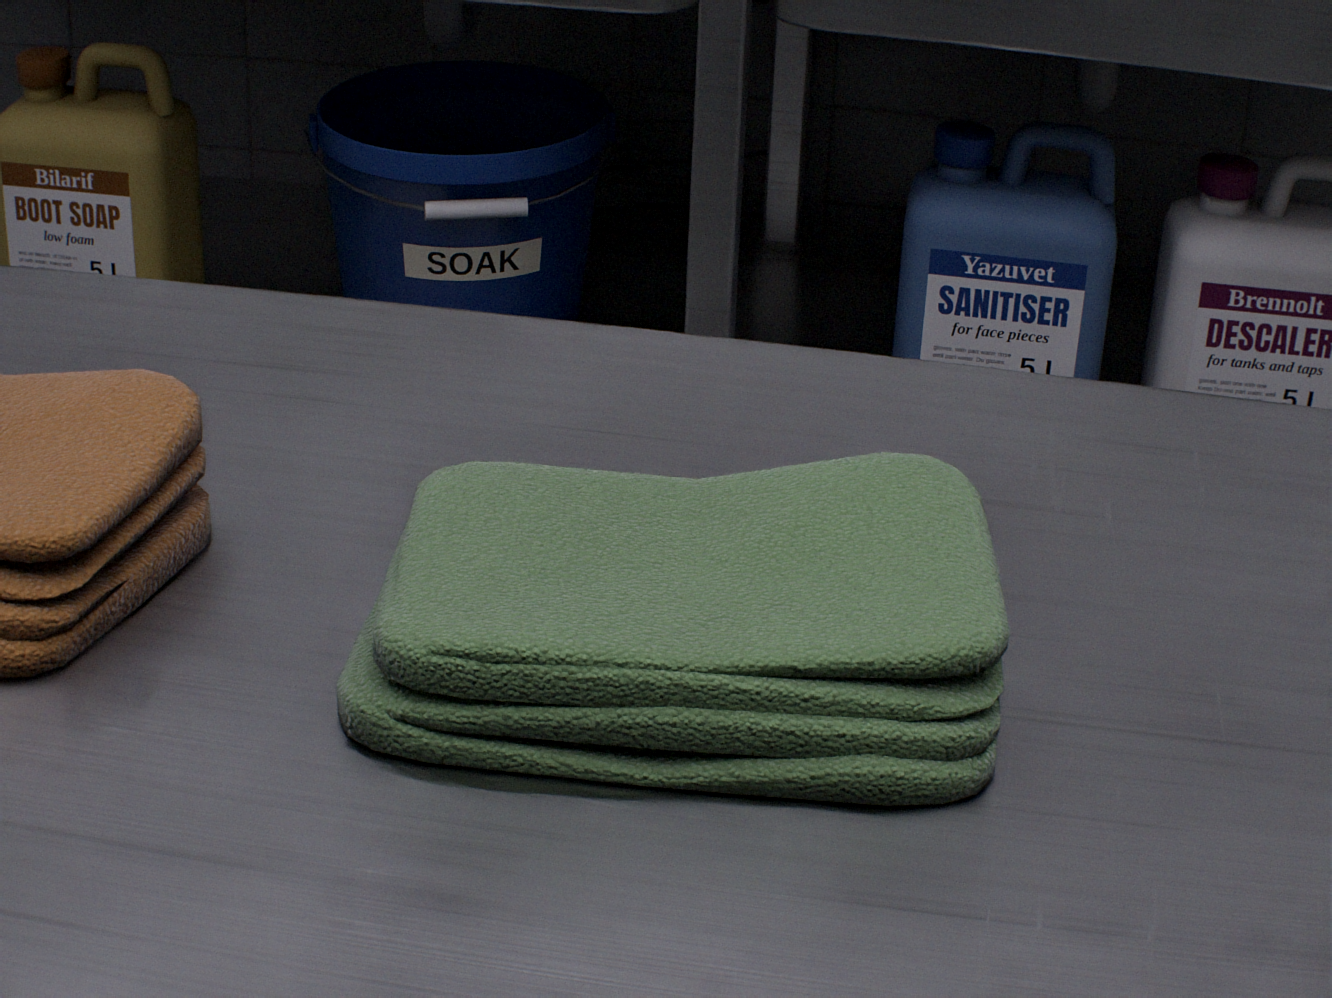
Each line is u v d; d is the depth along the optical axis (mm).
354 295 2000
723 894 319
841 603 349
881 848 330
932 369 477
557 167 1905
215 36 2376
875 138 2299
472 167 1867
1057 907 318
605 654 337
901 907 318
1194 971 306
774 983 302
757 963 306
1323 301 1790
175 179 1980
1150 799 342
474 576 354
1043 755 352
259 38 2368
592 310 2130
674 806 338
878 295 2187
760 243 2294
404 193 1890
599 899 317
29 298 495
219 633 375
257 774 340
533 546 363
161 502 384
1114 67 1896
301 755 345
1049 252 1815
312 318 489
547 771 342
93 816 329
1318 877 325
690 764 341
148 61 1931
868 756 338
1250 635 386
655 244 2281
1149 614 391
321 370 466
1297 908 319
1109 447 448
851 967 306
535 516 370
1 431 391
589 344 482
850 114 2291
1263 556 411
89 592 369
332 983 299
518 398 458
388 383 462
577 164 1924
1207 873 326
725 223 1736
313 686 362
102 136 1926
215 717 353
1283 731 360
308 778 340
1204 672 375
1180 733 359
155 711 354
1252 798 343
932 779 337
